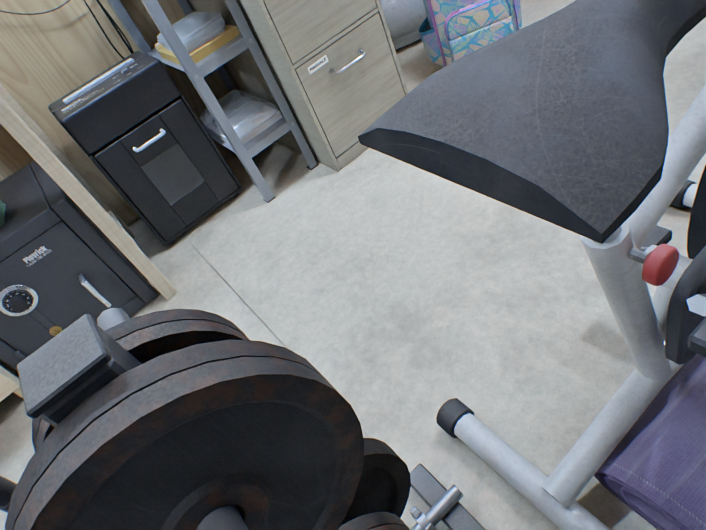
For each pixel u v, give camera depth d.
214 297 1.531
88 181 1.864
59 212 1.356
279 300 1.422
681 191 1.121
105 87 1.518
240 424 0.264
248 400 0.256
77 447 0.225
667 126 0.313
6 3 1.533
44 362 0.254
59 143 1.762
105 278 1.500
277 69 1.582
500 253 1.257
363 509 0.539
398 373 1.125
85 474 0.220
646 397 0.804
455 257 1.300
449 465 0.950
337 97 1.642
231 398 0.250
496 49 0.379
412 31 2.206
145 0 1.325
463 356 1.097
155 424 0.231
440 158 0.360
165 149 1.646
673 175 0.545
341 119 1.685
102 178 1.887
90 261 1.455
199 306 1.527
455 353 1.109
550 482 0.794
